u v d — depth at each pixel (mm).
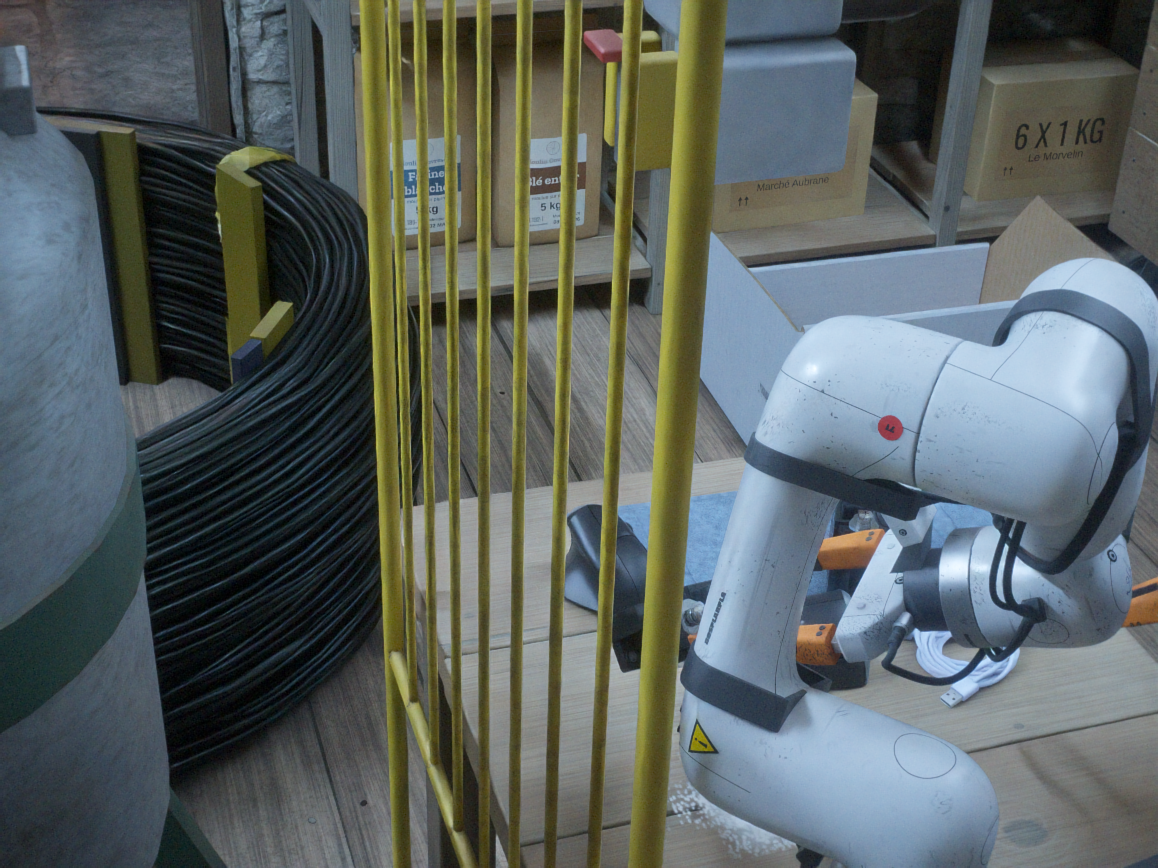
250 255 2664
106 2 4677
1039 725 1396
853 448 884
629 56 708
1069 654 1473
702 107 639
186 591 2024
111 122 2851
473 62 3112
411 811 2159
